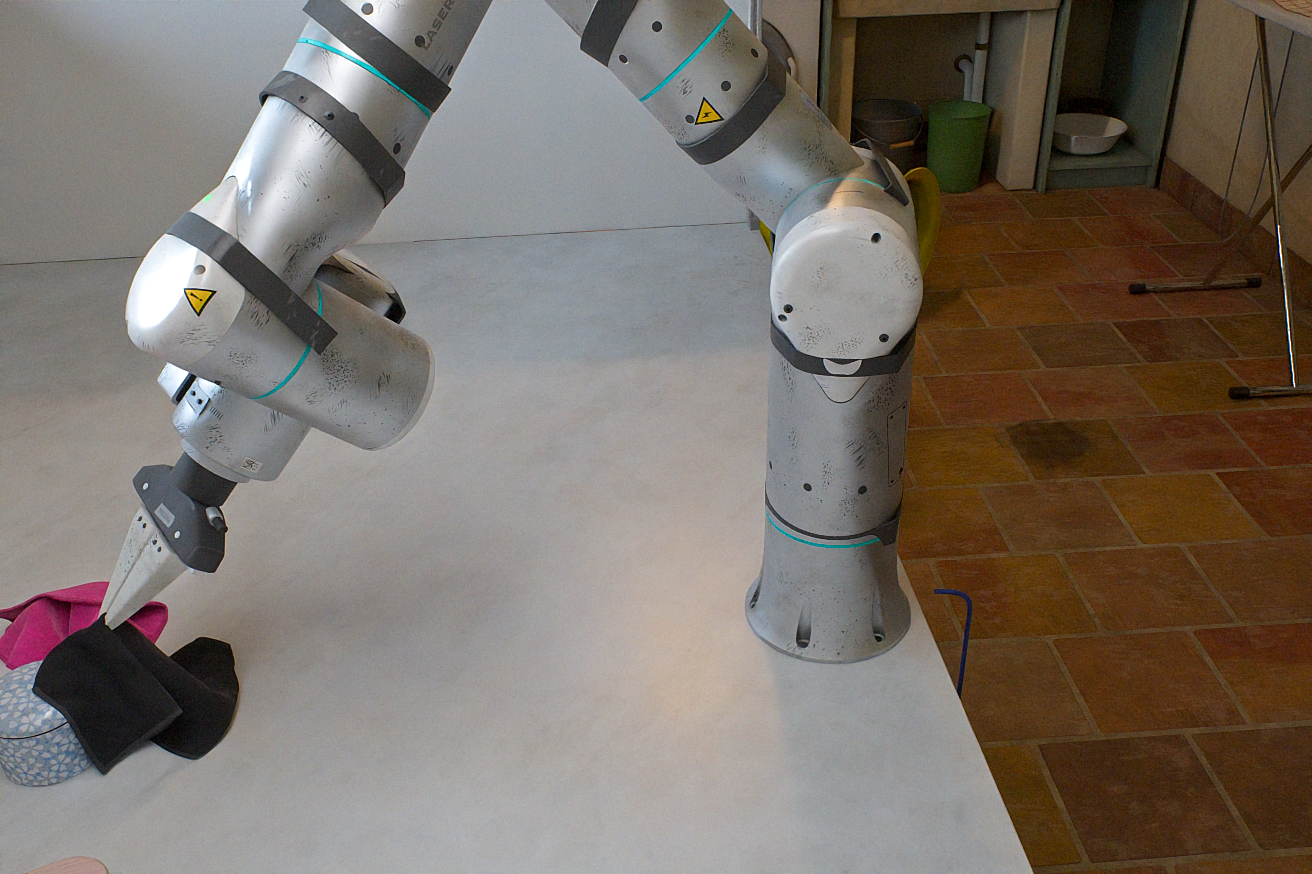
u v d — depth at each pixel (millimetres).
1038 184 4276
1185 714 2098
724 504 1366
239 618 1217
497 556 1294
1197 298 3514
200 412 973
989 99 4419
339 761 1048
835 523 1076
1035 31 4020
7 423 1567
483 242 2051
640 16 949
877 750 1042
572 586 1246
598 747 1054
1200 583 2401
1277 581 2400
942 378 3146
